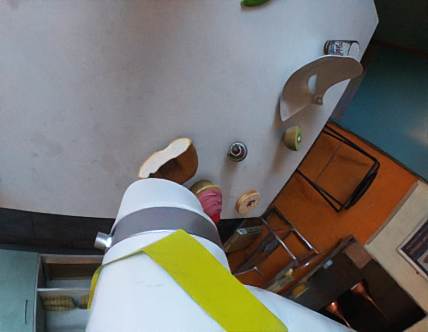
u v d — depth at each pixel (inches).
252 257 69.39
